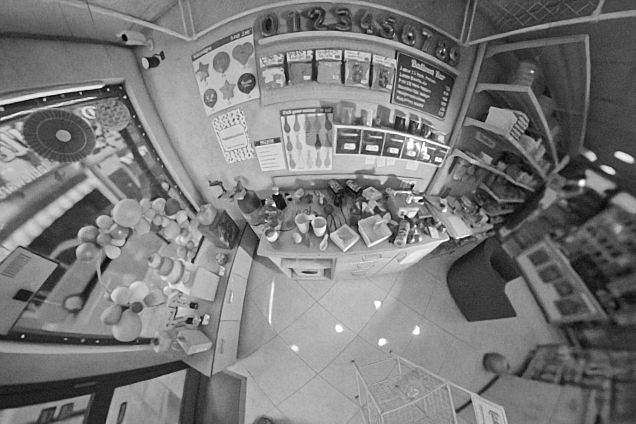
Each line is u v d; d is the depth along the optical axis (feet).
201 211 2.705
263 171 3.100
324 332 3.005
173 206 2.005
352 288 4.147
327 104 2.011
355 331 2.972
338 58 1.184
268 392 1.250
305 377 1.794
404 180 3.233
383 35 0.823
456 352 1.402
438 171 2.896
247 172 3.073
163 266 1.241
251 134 2.341
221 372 1.349
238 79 1.364
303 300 3.850
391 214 2.697
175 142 1.922
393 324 2.948
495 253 2.172
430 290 3.546
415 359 1.795
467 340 1.518
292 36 0.901
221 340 1.713
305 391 1.424
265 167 3.003
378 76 1.345
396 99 1.767
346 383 1.619
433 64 1.020
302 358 2.294
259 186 3.448
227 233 3.473
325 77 1.441
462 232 2.324
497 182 2.101
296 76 1.397
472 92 1.012
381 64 1.172
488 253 2.071
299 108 2.031
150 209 1.360
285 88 1.678
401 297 3.633
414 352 1.994
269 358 2.163
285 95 1.783
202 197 3.592
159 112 1.162
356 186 3.010
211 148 2.379
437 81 1.238
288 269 3.928
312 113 2.125
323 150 2.749
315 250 2.268
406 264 3.442
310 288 4.190
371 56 1.188
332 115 2.163
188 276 1.878
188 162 2.492
